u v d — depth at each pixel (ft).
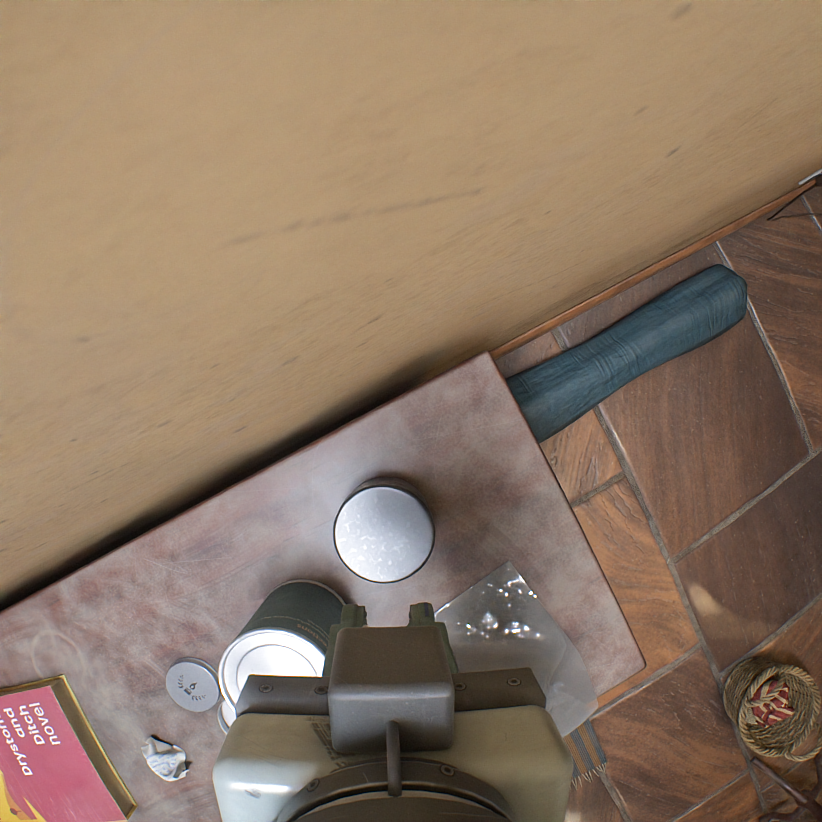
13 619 1.366
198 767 1.360
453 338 1.480
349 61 0.186
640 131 0.447
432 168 0.329
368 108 0.226
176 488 1.440
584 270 1.499
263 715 0.419
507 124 0.313
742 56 0.349
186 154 0.190
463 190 0.397
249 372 0.612
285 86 0.182
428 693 0.371
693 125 0.502
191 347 0.417
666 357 3.943
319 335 0.624
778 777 3.657
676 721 3.986
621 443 4.090
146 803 1.345
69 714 1.298
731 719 3.961
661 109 0.408
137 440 0.619
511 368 4.099
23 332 0.236
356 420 1.431
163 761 1.329
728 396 4.134
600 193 0.628
